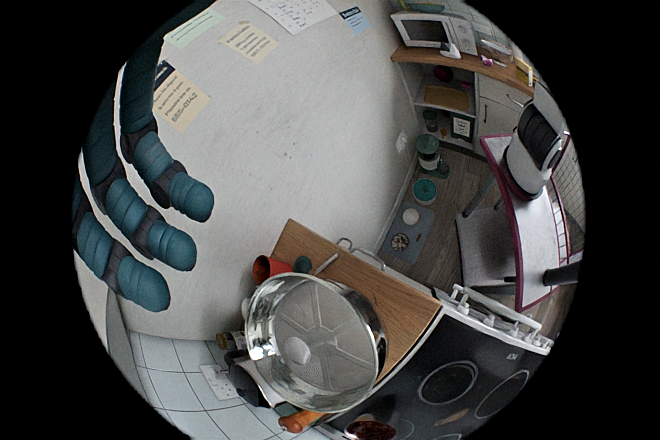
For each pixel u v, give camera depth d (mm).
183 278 344
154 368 124
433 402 164
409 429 133
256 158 413
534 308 366
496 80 274
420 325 281
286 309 258
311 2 197
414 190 1186
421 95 893
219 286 448
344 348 190
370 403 245
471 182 1009
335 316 214
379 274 368
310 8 220
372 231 1106
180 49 102
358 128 653
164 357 203
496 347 148
